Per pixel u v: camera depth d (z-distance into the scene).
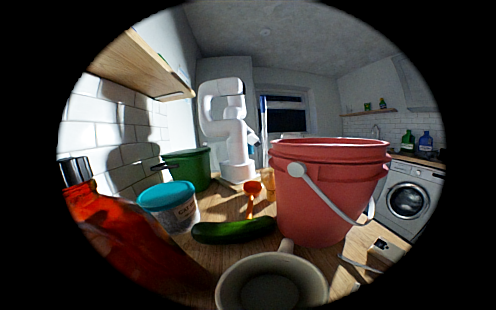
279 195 0.148
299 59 1.043
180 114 0.615
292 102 1.646
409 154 0.480
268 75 1.329
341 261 0.075
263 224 0.157
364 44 0.417
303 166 0.085
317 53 0.848
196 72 0.784
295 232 0.126
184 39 0.420
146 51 0.100
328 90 1.493
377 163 0.063
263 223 0.158
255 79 1.322
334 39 0.522
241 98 0.446
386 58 0.437
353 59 0.763
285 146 0.115
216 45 0.744
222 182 0.394
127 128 0.232
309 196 0.101
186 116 0.705
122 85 0.174
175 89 0.322
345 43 0.526
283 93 1.595
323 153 0.084
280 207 0.151
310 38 0.602
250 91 0.900
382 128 0.950
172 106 0.514
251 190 0.330
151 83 0.232
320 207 0.096
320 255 0.099
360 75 0.974
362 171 0.072
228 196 0.315
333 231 0.096
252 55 0.998
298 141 0.227
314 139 0.222
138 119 0.278
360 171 0.073
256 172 0.487
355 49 0.561
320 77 1.424
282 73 1.344
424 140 0.358
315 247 0.112
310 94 1.559
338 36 0.457
